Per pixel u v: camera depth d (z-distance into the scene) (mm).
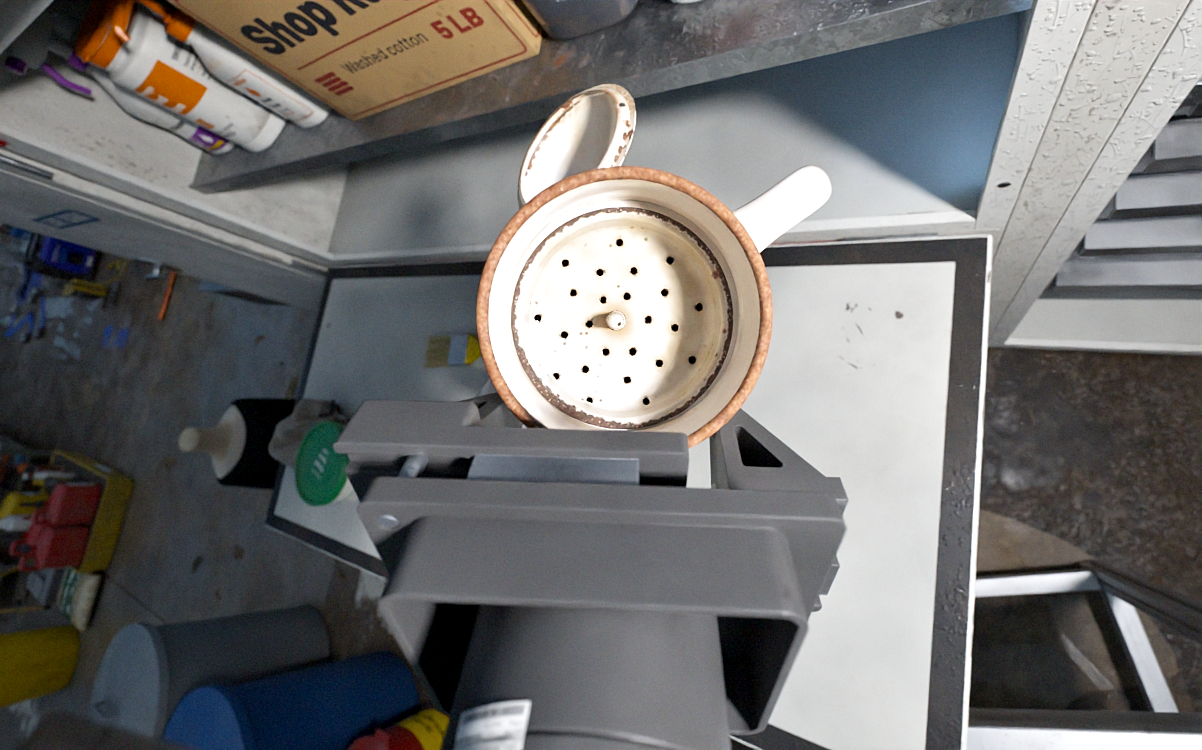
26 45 633
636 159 726
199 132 778
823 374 545
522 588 97
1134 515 1149
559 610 97
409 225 958
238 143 741
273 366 3098
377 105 607
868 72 586
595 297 189
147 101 717
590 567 101
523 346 180
